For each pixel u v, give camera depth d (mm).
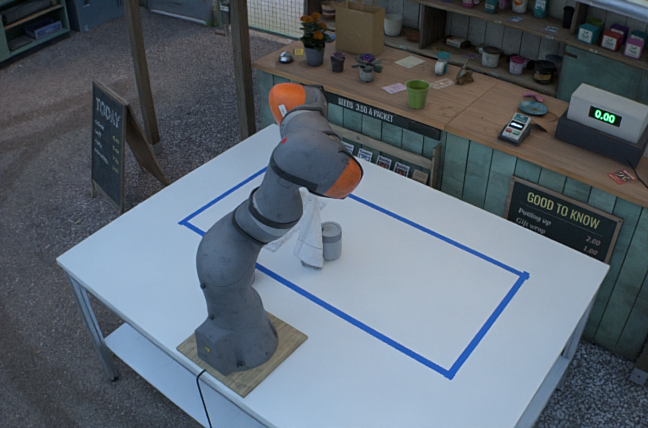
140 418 2577
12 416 2510
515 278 2242
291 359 1921
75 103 4848
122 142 3258
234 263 1622
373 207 2538
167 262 2240
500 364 1933
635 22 3811
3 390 2615
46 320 2980
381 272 2242
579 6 3746
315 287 2171
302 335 1980
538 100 2987
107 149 3452
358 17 3202
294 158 1426
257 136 2949
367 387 1850
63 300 3093
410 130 2907
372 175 2717
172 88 5033
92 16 6233
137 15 3546
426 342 1996
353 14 3206
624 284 2683
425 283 2207
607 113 2522
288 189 1486
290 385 1844
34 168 4073
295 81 3172
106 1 6303
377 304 2119
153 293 2114
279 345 1943
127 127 3518
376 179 2694
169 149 4269
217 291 1640
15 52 5579
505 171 2740
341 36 3328
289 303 2107
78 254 2254
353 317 2069
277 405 1785
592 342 3015
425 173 3015
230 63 5437
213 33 6038
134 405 2627
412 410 1791
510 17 4036
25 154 4224
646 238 2492
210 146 4304
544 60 4148
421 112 2837
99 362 2794
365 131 3090
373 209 2528
